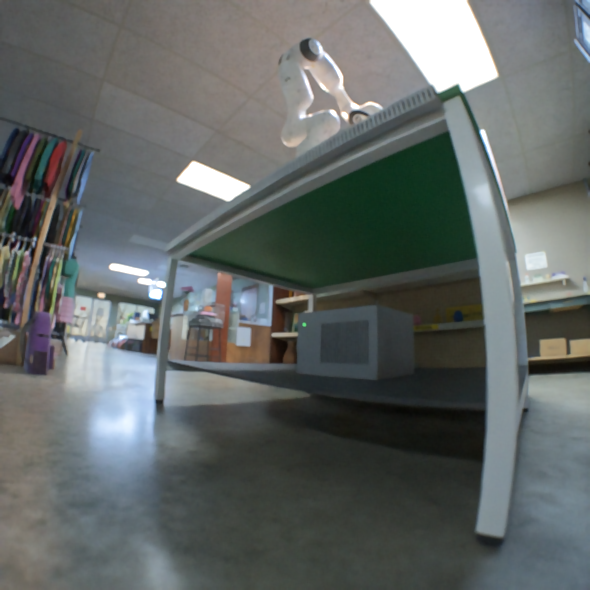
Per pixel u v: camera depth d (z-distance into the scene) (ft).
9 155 5.312
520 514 1.116
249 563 0.989
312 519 1.412
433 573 0.839
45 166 6.056
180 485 1.724
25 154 5.945
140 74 6.292
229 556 1.028
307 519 1.413
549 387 5.266
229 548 1.092
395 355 3.308
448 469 1.989
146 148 9.479
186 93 7.132
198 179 11.681
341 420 4.087
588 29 2.709
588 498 1.018
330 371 3.417
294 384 2.478
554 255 9.314
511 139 7.587
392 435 3.182
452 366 5.651
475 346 5.358
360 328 3.234
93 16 4.386
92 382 5.331
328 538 1.211
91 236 18.043
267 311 23.721
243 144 9.460
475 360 5.291
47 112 7.014
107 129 8.278
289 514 1.469
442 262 5.016
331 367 3.420
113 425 2.828
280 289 9.829
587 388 4.287
